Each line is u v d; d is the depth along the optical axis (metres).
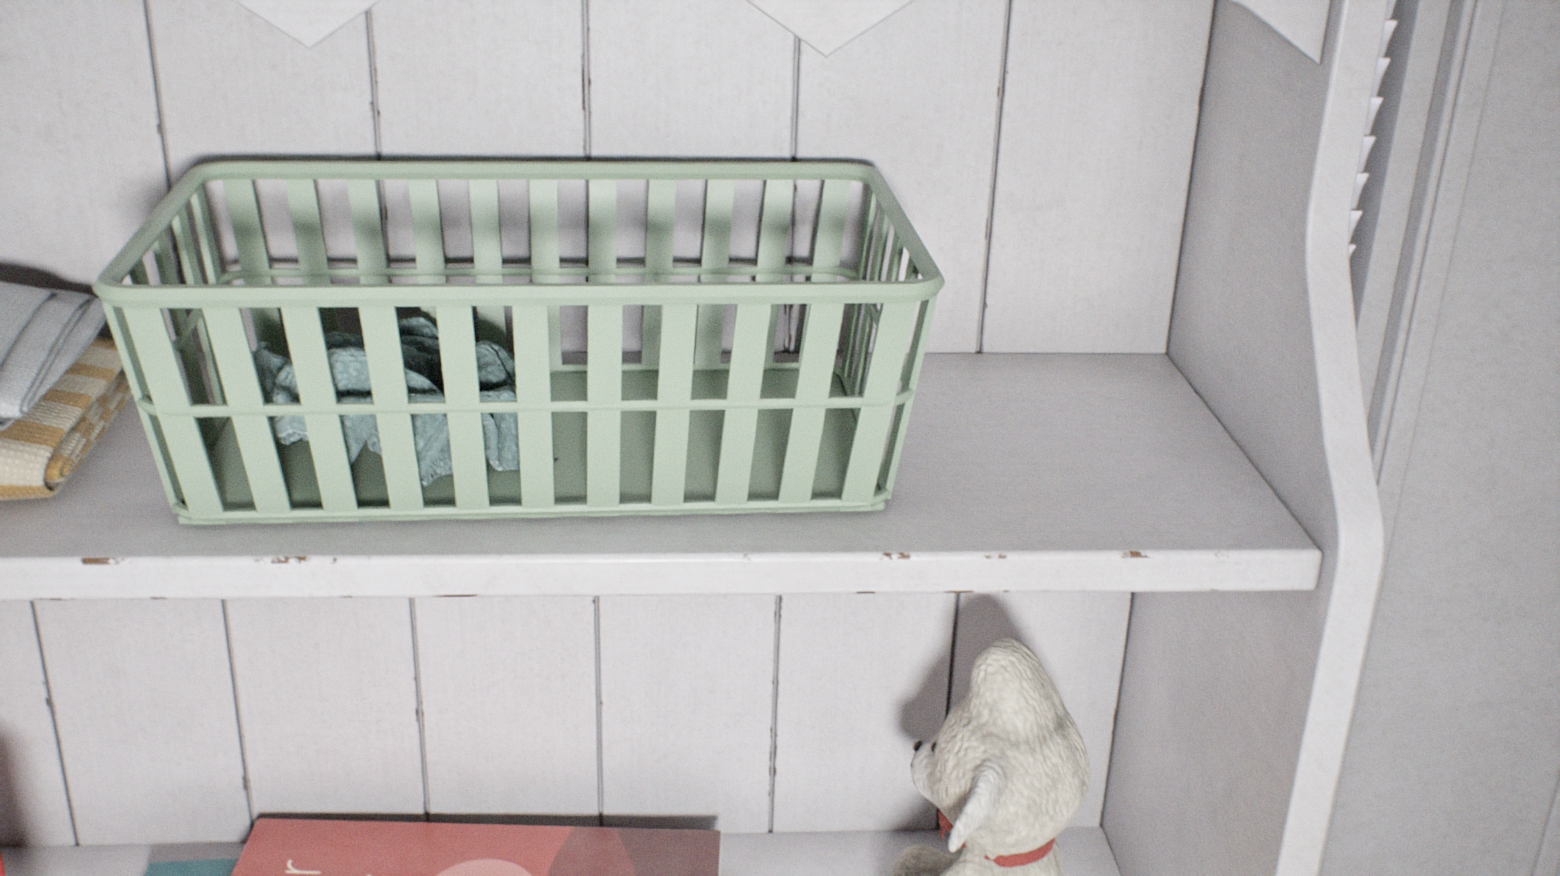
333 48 0.718
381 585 0.595
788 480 0.621
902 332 0.592
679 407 0.599
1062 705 0.749
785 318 0.786
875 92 0.742
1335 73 0.610
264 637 0.839
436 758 0.877
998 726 0.731
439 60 0.723
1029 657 0.740
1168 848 0.806
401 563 0.592
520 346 0.580
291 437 0.640
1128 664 0.874
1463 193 0.886
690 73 0.733
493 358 0.668
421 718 0.872
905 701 0.882
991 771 0.725
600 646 0.855
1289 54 0.651
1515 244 0.906
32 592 0.587
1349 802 1.062
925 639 0.866
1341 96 0.614
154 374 0.572
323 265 0.723
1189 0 0.734
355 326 0.772
